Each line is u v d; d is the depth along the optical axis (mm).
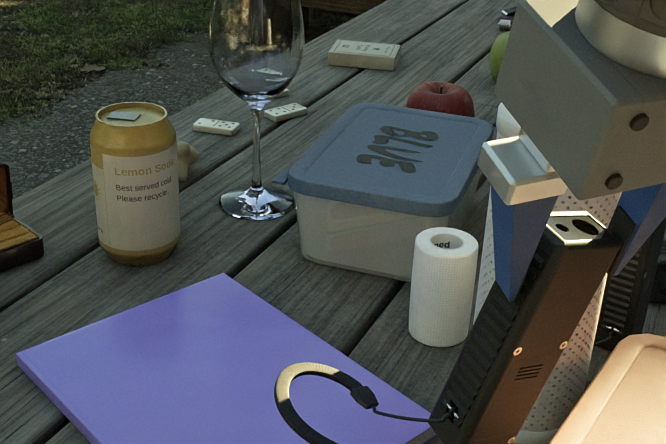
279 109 1042
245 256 748
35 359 592
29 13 4270
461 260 607
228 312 651
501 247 356
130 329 627
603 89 274
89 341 613
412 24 1440
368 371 594
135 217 698
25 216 797
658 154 294
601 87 275
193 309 653
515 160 319
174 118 1027
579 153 291
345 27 1409
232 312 651
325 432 538
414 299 635
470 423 402
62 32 3947
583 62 283
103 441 524
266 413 551
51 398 568
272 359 601
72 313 661
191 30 4105
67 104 3190
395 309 681
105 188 692
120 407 552
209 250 753
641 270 605
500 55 1150
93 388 567
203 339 619
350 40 1343
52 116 3079
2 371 596
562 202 456
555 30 295
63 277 706
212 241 767
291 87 1139
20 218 793
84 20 4201
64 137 2914
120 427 535
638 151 289
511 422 416
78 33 3973
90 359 594
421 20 1465
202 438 529
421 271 619
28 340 629
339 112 1063
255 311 653
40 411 561
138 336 620
